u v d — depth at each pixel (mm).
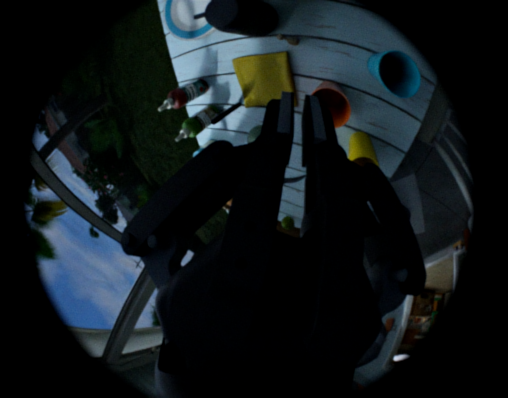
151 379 349
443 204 577
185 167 51
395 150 242
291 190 580
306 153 62
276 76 271
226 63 285
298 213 678
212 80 344
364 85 187
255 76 291
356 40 118
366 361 132
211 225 5038
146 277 595
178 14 148
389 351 754
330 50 166
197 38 210
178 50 272
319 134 52
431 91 78
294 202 629
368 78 169
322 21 118
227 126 474
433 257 973
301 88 273
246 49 237
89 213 301
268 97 327
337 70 196
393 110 181
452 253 613
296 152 432
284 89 291
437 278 1089
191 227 61
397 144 228
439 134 212
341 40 136
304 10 110
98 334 407
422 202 779
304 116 70
